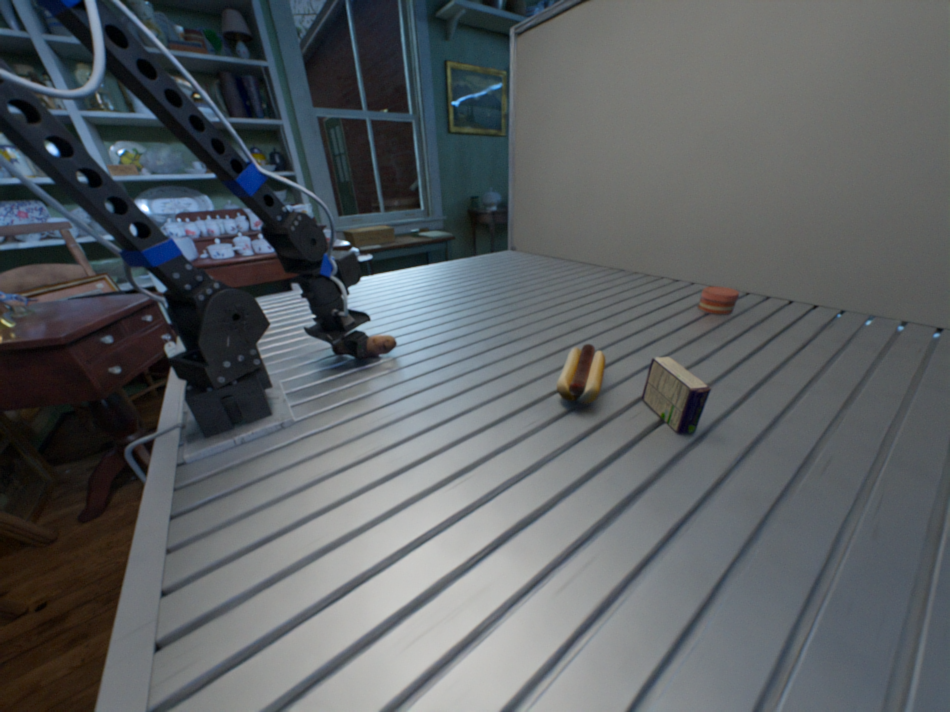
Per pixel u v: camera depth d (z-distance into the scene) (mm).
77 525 1196
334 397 559
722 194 913
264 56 1949
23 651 867
